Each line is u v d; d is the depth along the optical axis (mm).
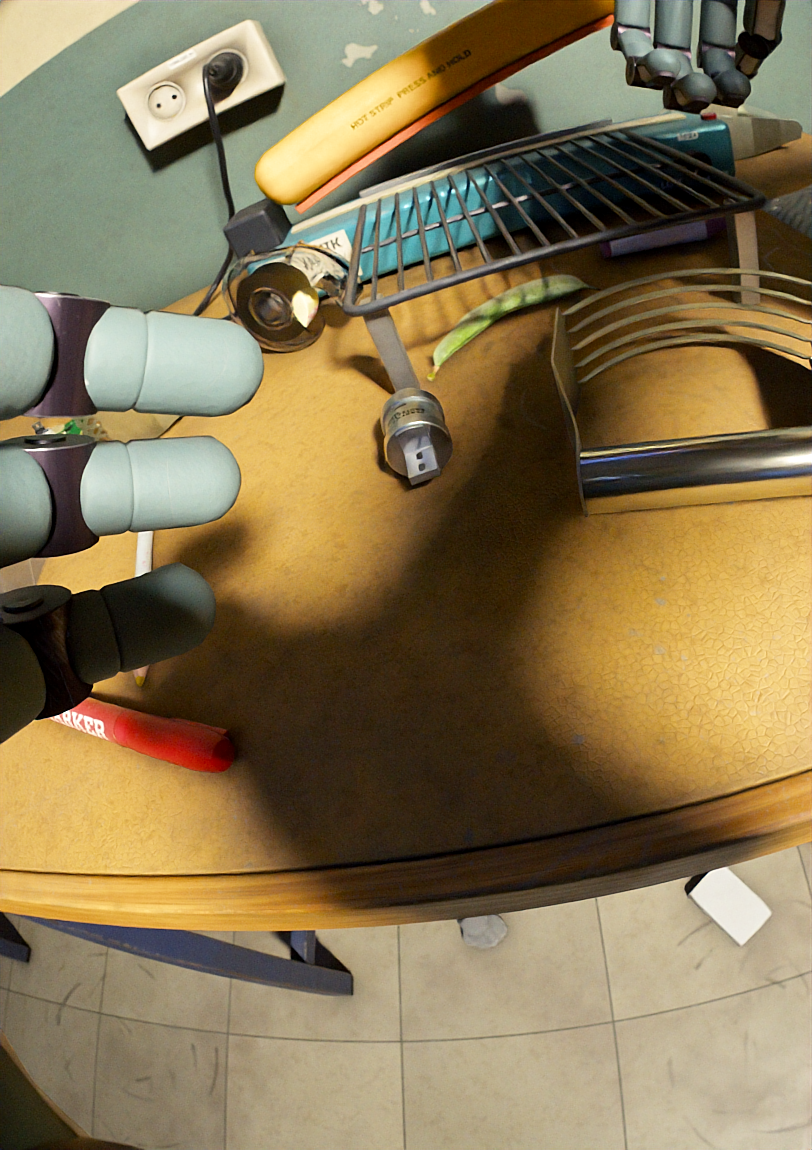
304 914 162
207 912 168
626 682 173
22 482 64
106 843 195
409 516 256
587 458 190
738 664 162
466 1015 776
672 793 146
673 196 408
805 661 154
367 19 462
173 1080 798
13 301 52
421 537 245
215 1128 719
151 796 204
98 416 378
